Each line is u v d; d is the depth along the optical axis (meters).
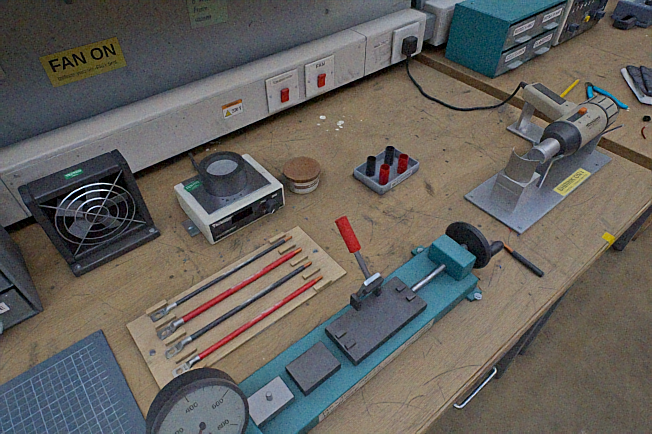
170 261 0.675
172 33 0.747
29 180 0.669
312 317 0.602
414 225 0.726
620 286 1.713
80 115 0.726
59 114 0.704
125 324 0.596
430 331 0.585
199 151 0.878
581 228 0.719
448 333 0.583
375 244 0.697
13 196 0.666
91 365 0.551
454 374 0.543
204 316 0.597
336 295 0.628
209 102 0.797
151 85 0.776
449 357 0.559
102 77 0.714
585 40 1.244
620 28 1.303
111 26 0.680
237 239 0.707
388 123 0.946
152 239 0.704
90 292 0.634
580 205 0.758
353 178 0.814
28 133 0.690
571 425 1.343
